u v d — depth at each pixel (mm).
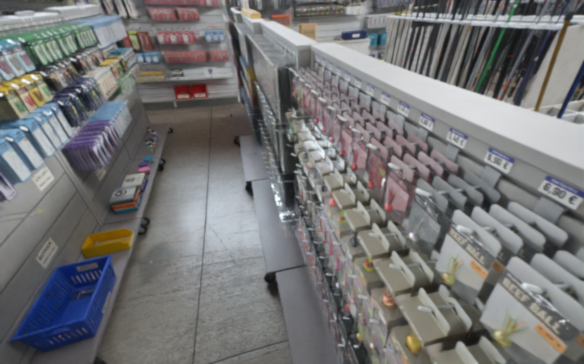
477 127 384
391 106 587
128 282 1869
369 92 669
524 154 331
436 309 387
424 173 423
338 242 716
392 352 485
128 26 4310
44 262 1554
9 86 1368
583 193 293
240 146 3218
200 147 3520
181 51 4598
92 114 2370
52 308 1518
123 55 2952
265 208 2240
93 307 1588
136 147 3184
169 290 1800
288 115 1097
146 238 2196
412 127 529
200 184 2808
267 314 1633
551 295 254
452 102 460
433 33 2903
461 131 418
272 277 1783
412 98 505
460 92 500
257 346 1495
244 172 2726
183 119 4353
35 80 1523
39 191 1614
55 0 3889
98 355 1518
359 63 749
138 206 2294
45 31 1884
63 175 1835
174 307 1702
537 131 356
